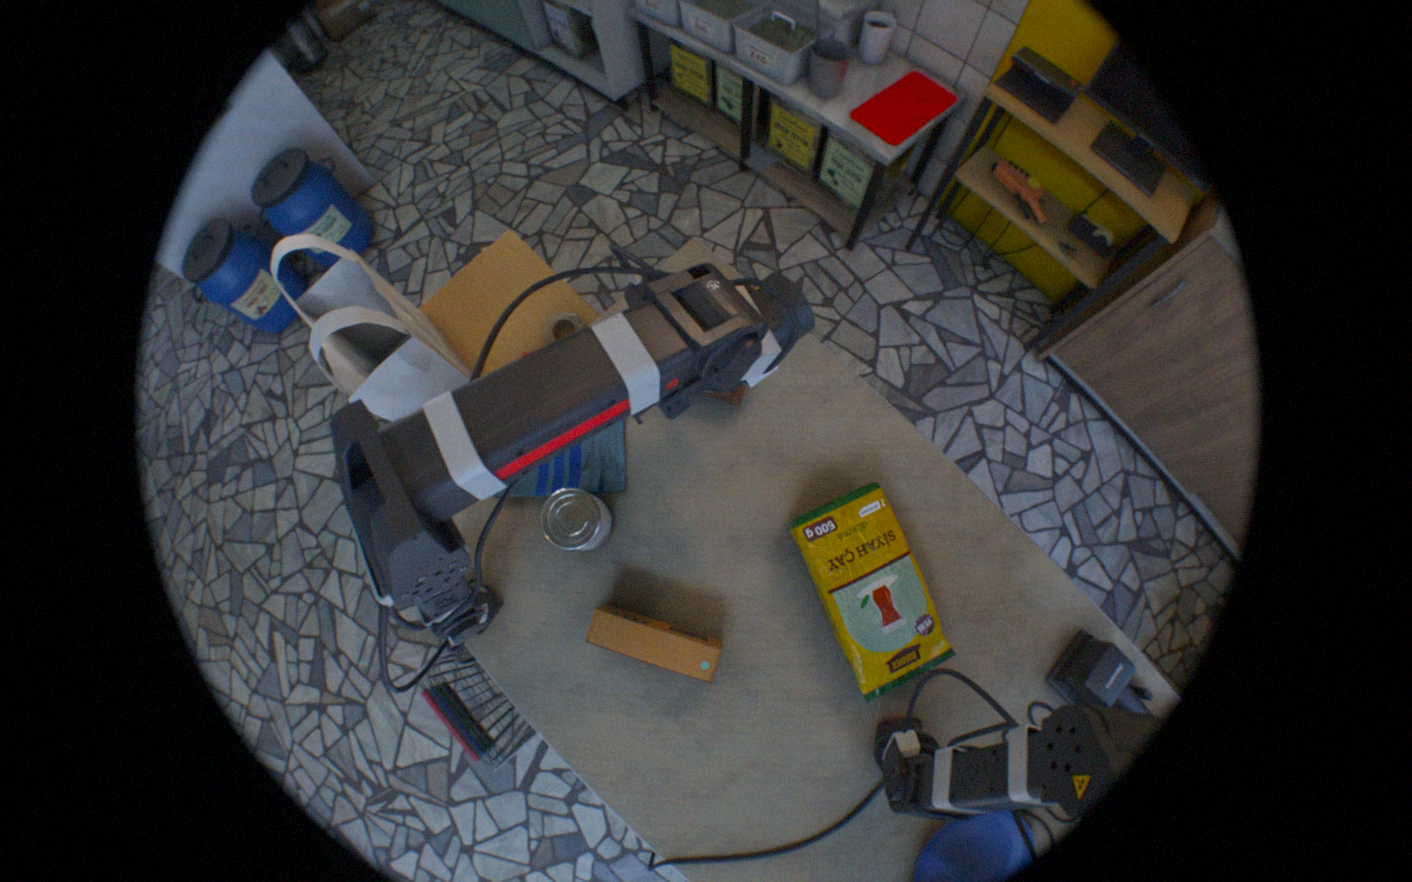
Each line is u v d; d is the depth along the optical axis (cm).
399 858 119.2
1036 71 95.5
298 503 157.3
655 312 31.3
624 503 62.9
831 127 133.1
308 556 151.2
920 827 48.7
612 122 200.3
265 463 162.6
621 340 29.3
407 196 195.8
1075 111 101.3
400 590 25.5
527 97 209.6
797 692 55.0
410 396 81.4
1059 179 130.0
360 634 142.8
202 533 155.1
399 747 131.5
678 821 50.9
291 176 144.2
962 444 152.1
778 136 169.4
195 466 164.0
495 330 34.7
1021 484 147.1
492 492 27.2
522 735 113.6
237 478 161.4
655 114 200.2
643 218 183.3
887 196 171.4
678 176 188.6
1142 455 145.6
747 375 37.9
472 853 120.6
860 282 170.9
